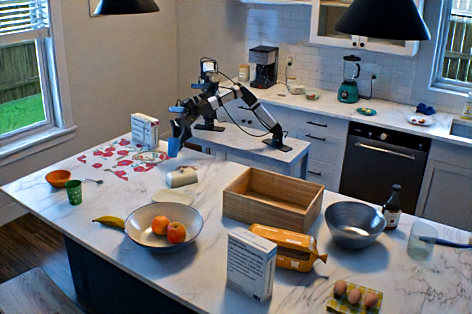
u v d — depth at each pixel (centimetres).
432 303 118.1
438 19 285.1
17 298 155.1
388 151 274.8
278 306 120.9
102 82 370.4
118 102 393.2
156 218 153.1
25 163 319.9
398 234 154.4
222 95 213.3
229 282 128.9
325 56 349.6
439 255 140.5
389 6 98.2
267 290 121.0
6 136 312.5
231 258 124.7
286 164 216.1
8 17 282.1
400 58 311.4
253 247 116.5
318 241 152.0
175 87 461.8
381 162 286.1
